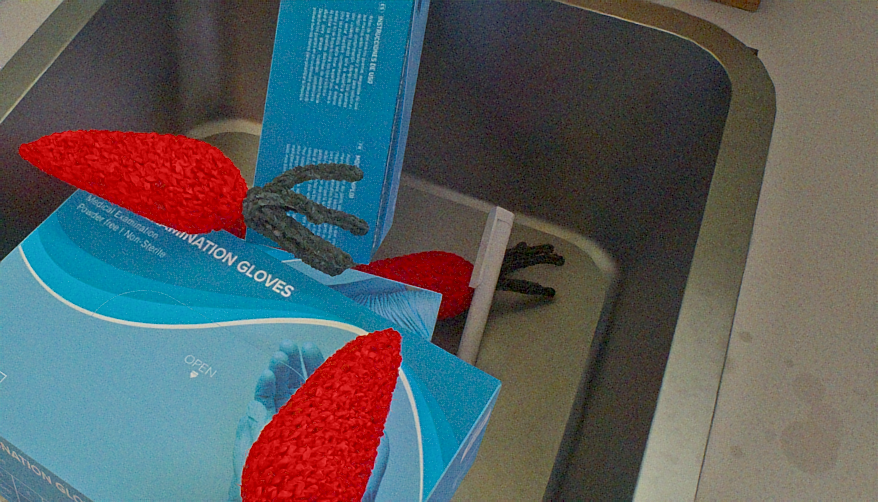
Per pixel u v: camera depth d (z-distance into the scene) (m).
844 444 0.388
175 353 0.393
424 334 0.463
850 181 0.471
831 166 0.477
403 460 0.363
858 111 0.499
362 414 0.346
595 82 0.573
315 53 0.479
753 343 0.418
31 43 0.539
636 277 0.572
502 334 0.596
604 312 0.603
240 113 0.702
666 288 0.475
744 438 0.391
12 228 0.539
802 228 0.455
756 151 0.482
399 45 0.469
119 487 0.359
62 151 0.425
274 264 0.418
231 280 0.414
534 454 0.548
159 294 0.410
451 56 0.604
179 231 0.416
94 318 0.403
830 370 0.409
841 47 0.529
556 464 0.543
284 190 0.404
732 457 0.386
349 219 0.418
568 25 0.560
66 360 0.392
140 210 0.415
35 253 0.424
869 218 0.457
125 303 0.408
